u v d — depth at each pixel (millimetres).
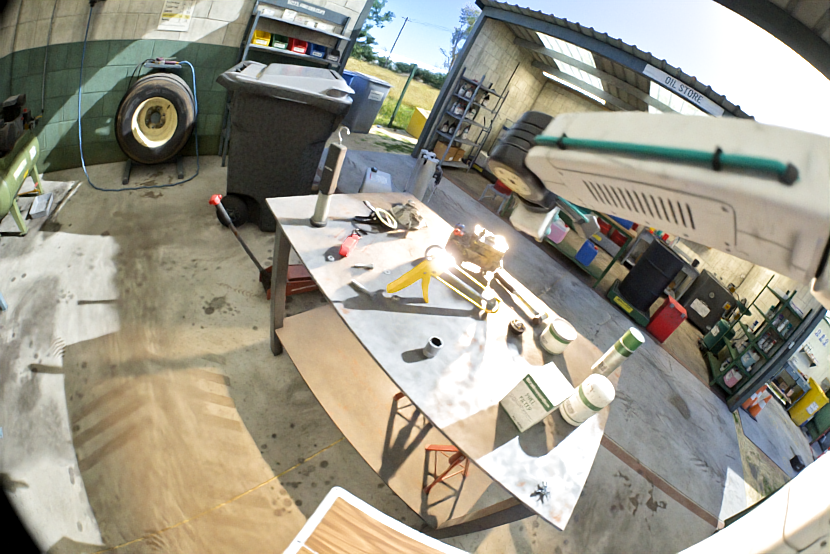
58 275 512
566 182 254
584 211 5979
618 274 5035
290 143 1563
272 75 1246
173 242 1286
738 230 132
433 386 613
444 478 894
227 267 1436
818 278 88
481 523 594
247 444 810
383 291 791
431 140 4991
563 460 568
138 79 1042
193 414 747
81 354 468
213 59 1637
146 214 1259
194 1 1122
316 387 1024
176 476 506
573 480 525
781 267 118
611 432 1774
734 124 124
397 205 1182
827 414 2896
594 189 229
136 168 1435
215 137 2127
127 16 692
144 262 1048
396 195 1340
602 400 620
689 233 176
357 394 1096
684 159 140
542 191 306
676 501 1328
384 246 967
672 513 1229
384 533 312
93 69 676
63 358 366
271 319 1113
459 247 1043
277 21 1871
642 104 4273
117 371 591
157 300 976
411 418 1122
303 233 814
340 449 1023
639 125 182
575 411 660
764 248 122
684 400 2516
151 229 1220
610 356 863
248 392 991
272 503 676
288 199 909
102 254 839
